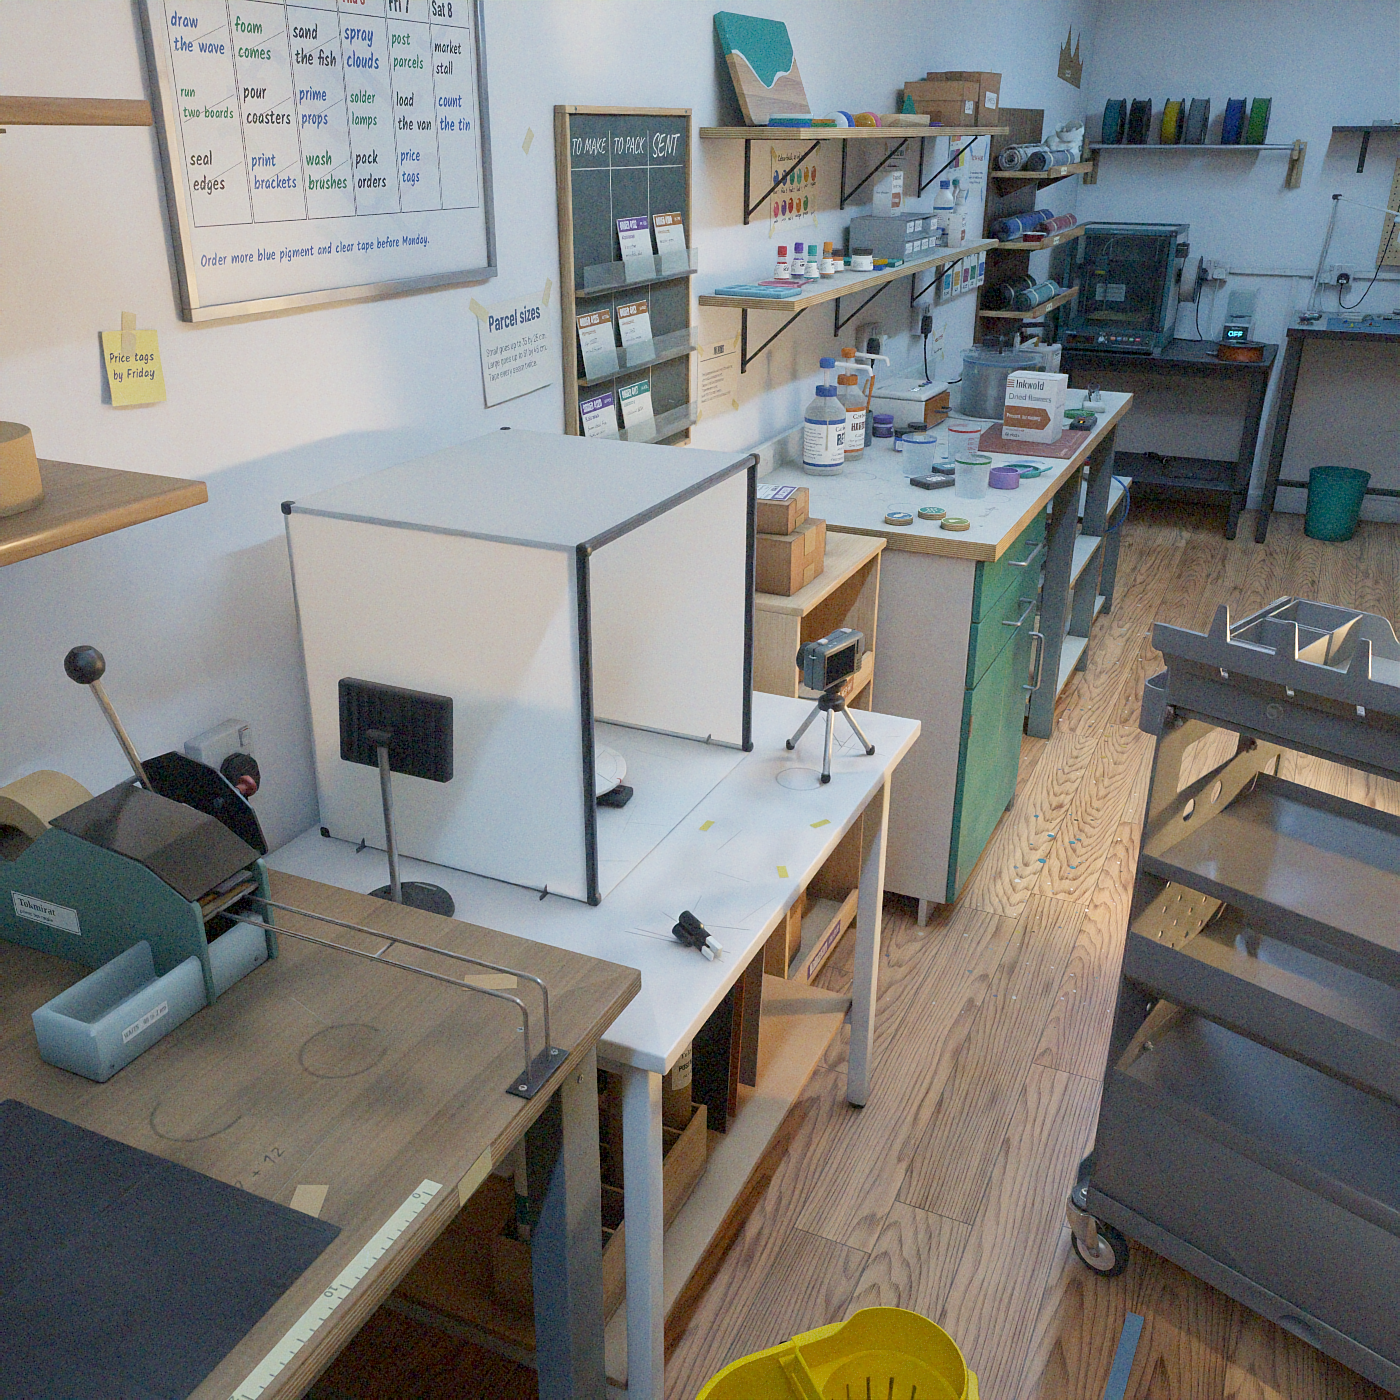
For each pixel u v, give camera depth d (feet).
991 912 10.065
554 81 6.945
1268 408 20.205
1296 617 6.315
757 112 8.642
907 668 9.181
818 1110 8.033
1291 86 18.643
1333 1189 5.772
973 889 10.367
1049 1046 8.605
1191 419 20.709
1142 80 19.361
